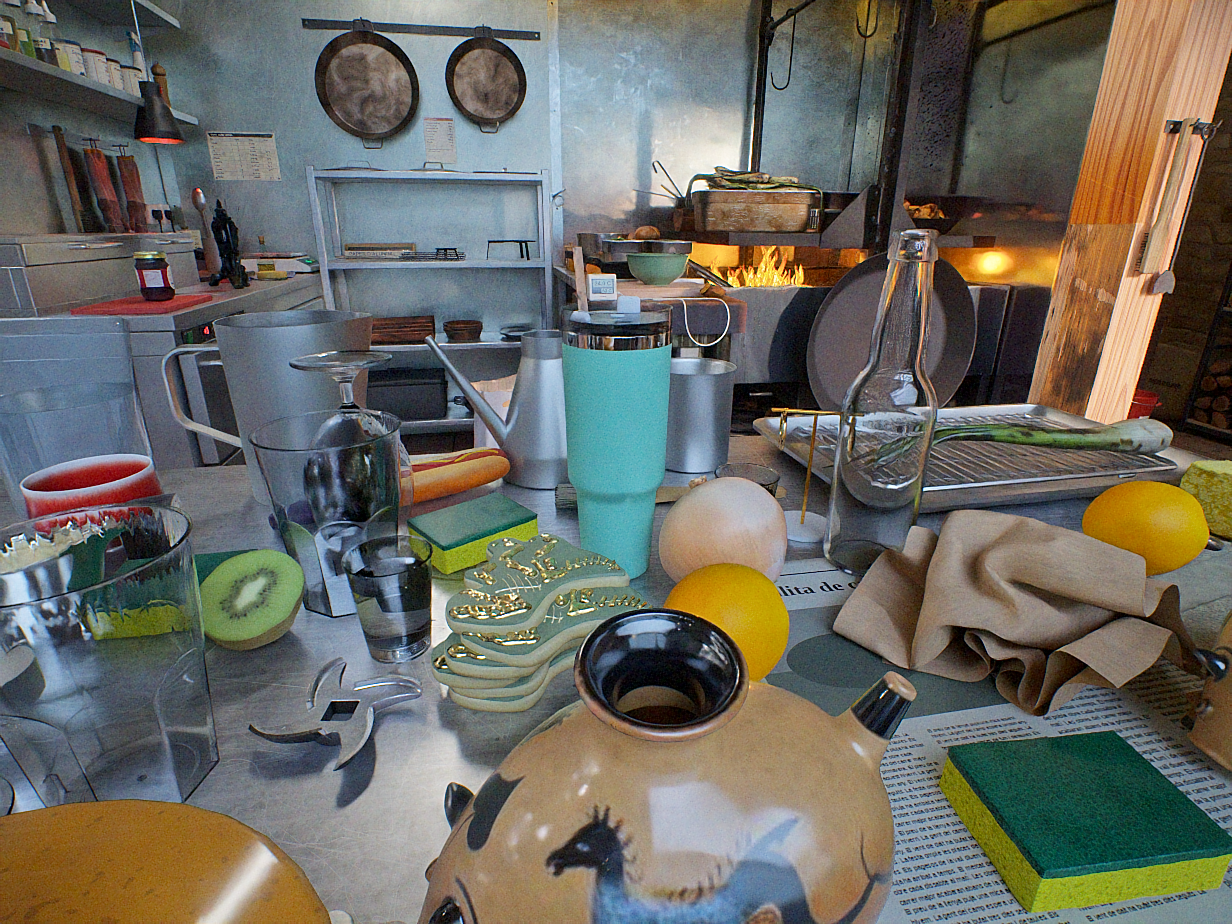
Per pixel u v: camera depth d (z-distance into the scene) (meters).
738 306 1.949
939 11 2.764
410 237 3.228
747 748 0.179
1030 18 2.307
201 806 0.262
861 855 0.169
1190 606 0.400
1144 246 1.984
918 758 0.289
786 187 2.442
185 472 0.618
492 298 3.410
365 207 3.140
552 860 0.164
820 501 0.565
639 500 0.409
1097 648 0.295
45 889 0.108
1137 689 0.333
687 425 0.609
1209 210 3.861
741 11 3.160
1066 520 0.531
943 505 0.508
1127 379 2.177
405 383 3.148
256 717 0.311
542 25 3.018
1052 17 2.218
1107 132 2.044
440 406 3.225
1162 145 1.897
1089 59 2.093
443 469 0.548
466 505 0.492
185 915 0.105
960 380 2.417
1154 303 2.090
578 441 0.395
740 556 0.370
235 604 0.348
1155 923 0.219
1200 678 0.341
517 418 0.581
